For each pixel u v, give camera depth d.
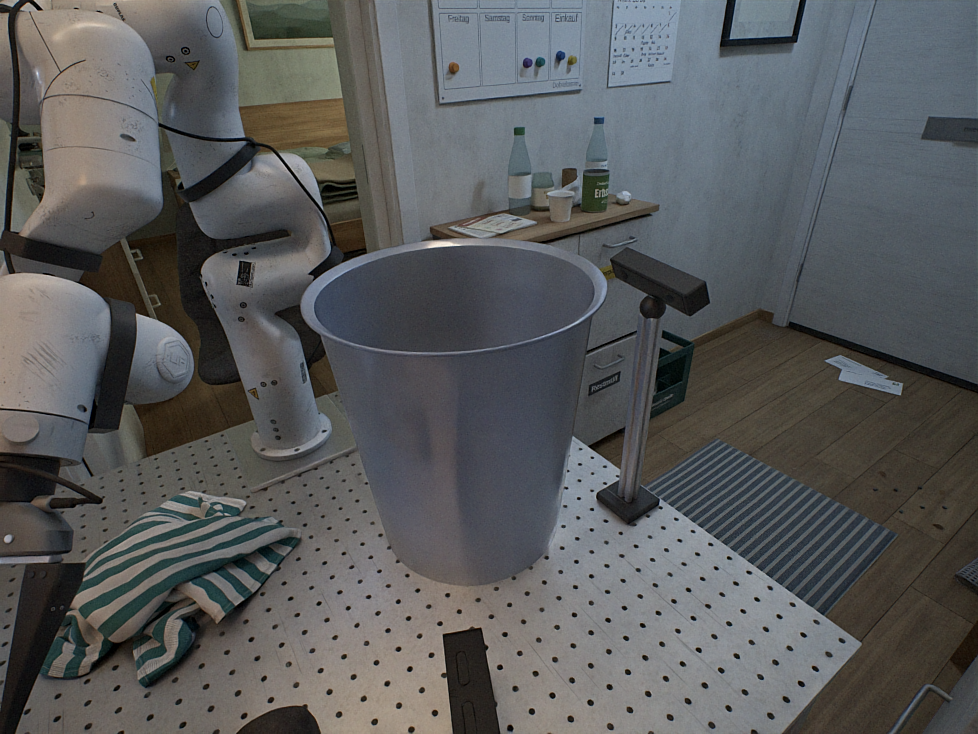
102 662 0.560
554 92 1.554
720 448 1.926
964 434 1.940
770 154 2.297
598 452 1.943
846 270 2.404
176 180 4.145
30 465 0.358
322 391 2.389
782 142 2.311
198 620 0.593
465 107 1.417
